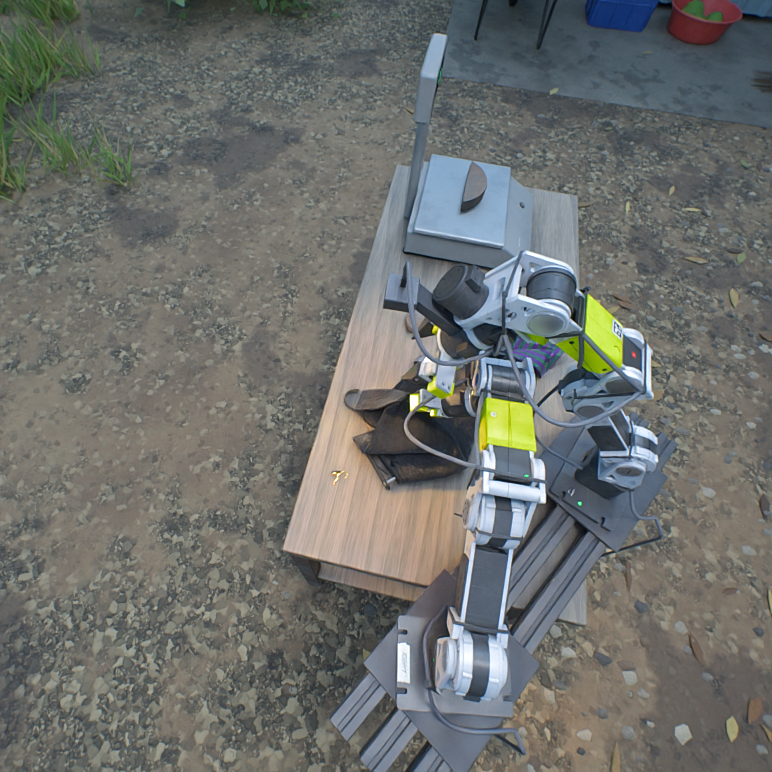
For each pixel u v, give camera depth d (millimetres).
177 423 1709
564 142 2689
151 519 1532
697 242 2304
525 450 590
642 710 1318
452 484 907
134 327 1919
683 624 1426
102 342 1875
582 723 1297
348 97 2841
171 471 1617
